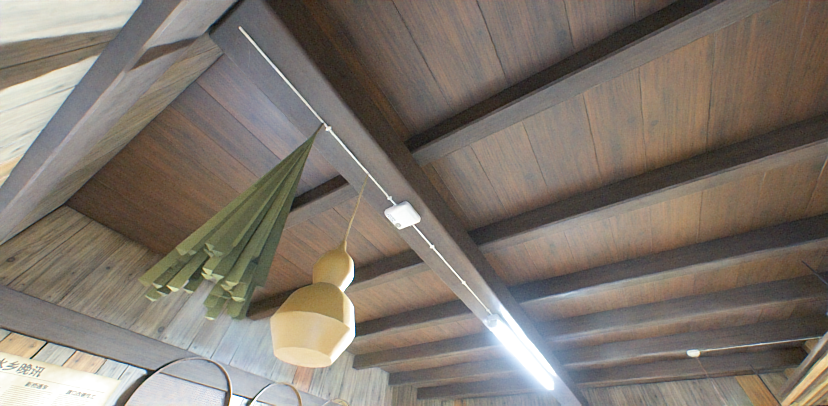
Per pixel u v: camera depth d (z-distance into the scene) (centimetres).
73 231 150.7
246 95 104.1
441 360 286.5
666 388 291.5
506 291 158.0
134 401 147.7
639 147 110.4
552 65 91.5
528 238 132.7
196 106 108.2
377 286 193.2
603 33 84.9
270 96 72.9
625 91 96.2
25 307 127.8
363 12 84.4
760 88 93.2
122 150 124.4
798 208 127.3
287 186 54.5
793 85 92.2
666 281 171.7
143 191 141.7
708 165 106.4
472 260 122.3
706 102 97.4
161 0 36.1
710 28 72.8
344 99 73.6
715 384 276.1
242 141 118.0
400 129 110.6
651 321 182.7
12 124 41.5
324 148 83.0
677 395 284.2
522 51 89.4
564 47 88.0
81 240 152.0
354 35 88.7
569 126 105.9
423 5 82.5
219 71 98.6
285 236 160.5
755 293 165.9
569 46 87.8
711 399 271.0
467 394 325.3
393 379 317.2
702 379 282.8
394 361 261.2
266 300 211.4
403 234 108.0
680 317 176.7
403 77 96.8
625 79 93.5
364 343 265.6
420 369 308.6
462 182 126.9
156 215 153.9
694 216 134.0
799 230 129.0
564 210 126.6
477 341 232.8
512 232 133.5
